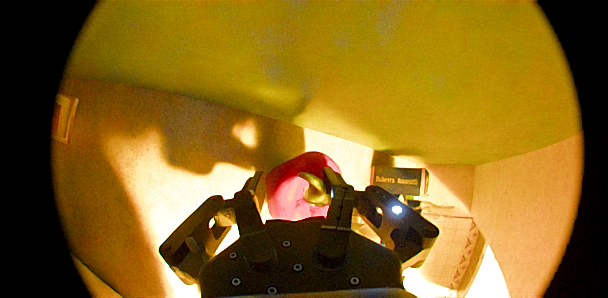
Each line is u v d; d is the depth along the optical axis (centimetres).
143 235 7.4
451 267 110.5
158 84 8.0
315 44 5.9
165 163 9.9
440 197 84.6
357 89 9.8
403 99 10.1
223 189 14.1
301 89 10.5
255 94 11.5
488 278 62.6
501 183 30.8
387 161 48.7
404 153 43.1
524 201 14.7
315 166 14.7
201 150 12.5
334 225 6.7
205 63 6.8
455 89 7.0
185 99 11.1
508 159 26.6
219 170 13.9
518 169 19.9
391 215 8.1
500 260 17.6
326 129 22.4
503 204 26.7
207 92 10.7
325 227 6.3
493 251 24.2
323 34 5.3
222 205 9.2
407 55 5.6
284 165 14.0
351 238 6.6
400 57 5.9
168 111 10.0
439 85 7.2
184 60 6.1
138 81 6.6
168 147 10.2
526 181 15.2
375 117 15.0
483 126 11.1
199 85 9.4
